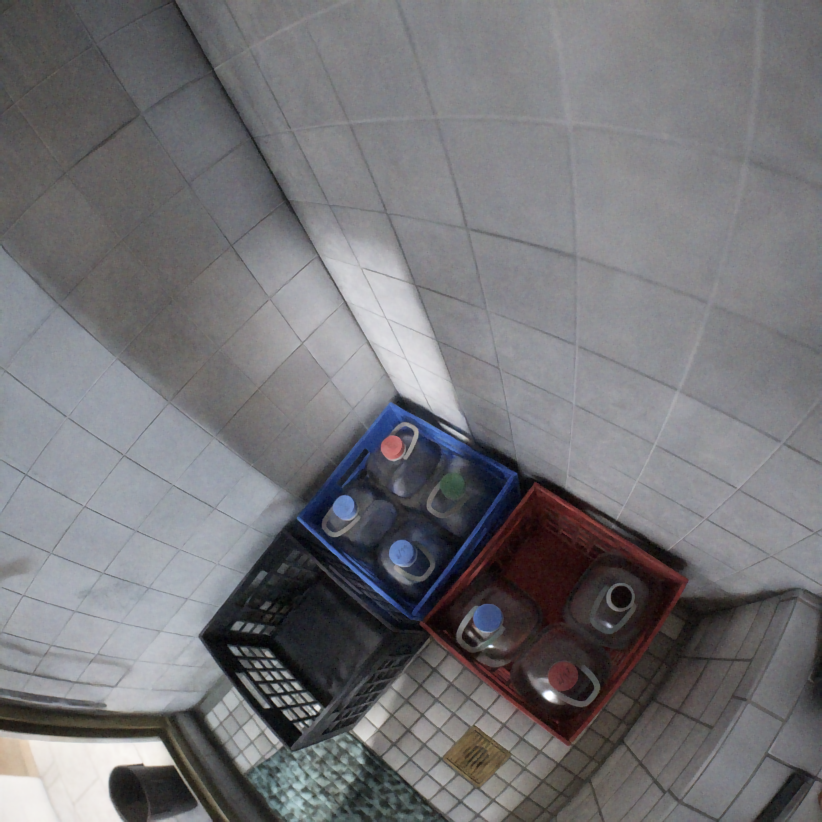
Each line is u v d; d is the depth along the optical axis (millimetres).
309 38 259
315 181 451
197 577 708
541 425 566
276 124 396
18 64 201
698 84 131
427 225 388
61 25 210
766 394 238
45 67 227
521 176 264
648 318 283
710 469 353
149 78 321
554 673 501
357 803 638
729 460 321
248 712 830
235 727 809
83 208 343
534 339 419
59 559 465
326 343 723
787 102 103
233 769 735
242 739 786
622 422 415
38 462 405
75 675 532
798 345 191
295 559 881
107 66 279
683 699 475
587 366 388
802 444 235
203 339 541
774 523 322
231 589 797
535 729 659
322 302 676
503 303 408
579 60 164
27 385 366
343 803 643
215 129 414
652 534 572
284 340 652
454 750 683
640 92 157
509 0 155
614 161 205
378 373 866
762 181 144
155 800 596
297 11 237
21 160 262
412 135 297
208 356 559
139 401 500
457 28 190
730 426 291
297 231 578
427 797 622
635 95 161
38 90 236
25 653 435
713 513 403
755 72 105
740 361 240
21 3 158
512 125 232
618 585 553
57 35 214
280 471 770
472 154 276
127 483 527
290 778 701
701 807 242
